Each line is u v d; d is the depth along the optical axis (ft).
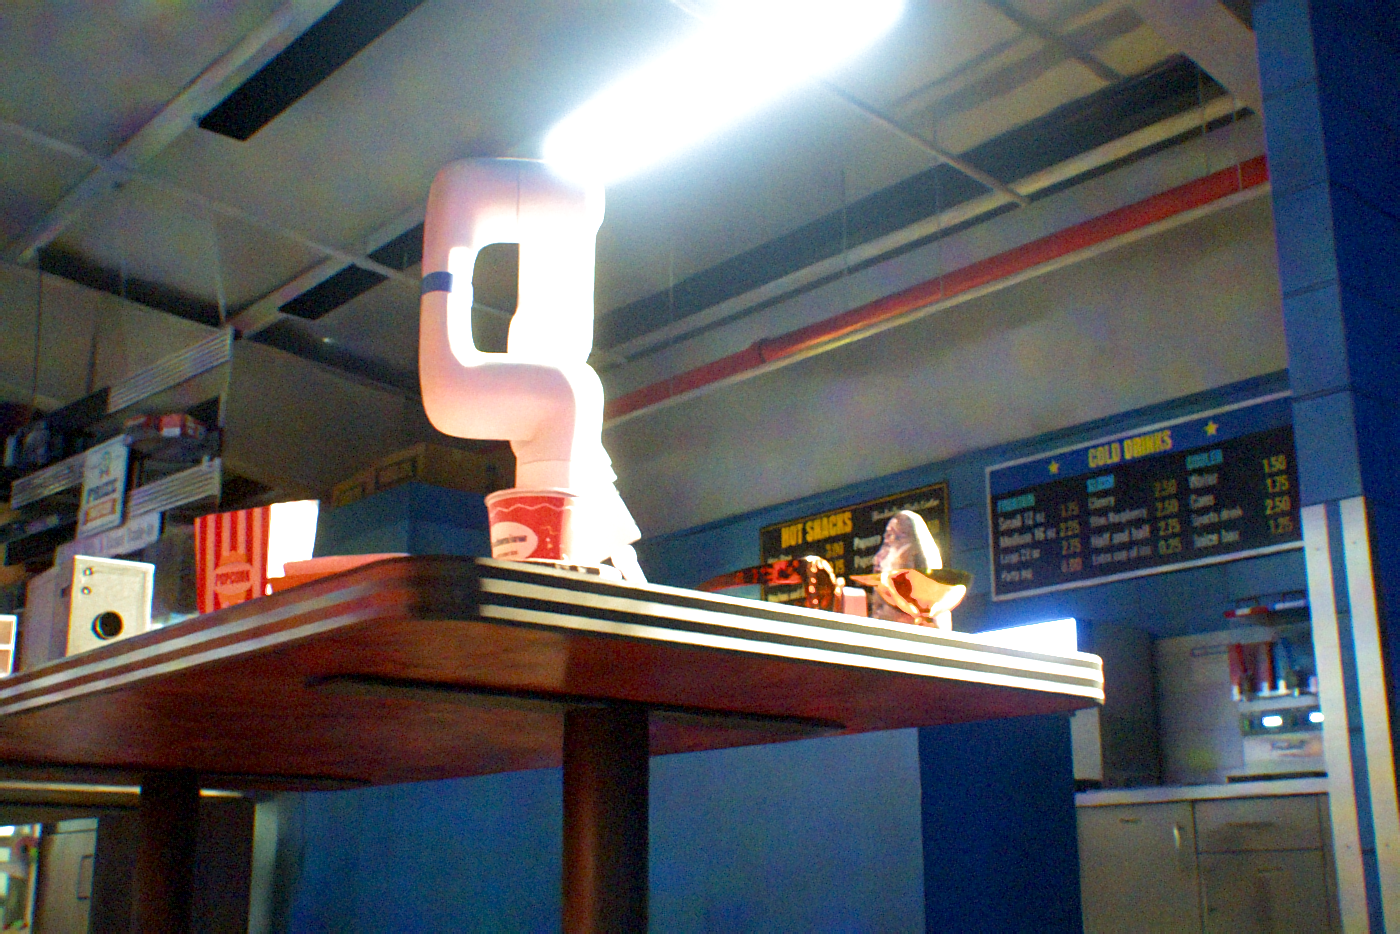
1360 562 9.480
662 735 5.511
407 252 28.336
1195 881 18.220
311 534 5.032
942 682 4.187
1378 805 9.172
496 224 5.162
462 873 16.252
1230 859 17.937
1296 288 10.084
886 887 11.985
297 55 22.501
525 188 5.141
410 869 17.061
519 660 3.769
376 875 17.563
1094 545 22.232
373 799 17.863
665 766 14.122
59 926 18.002
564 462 4.937
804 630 3.850
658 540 29.742
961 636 4.250
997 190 23.909
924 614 4.580
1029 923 12.456
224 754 6.097
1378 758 9.215
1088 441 22.589
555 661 3.789
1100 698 4.637
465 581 3.227
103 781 7.396
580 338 5.388
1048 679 4.475
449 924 16.285
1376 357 10.037
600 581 3.450
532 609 3.318
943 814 12.011
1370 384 9.904
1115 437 22.251
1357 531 9.524
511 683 4.166
